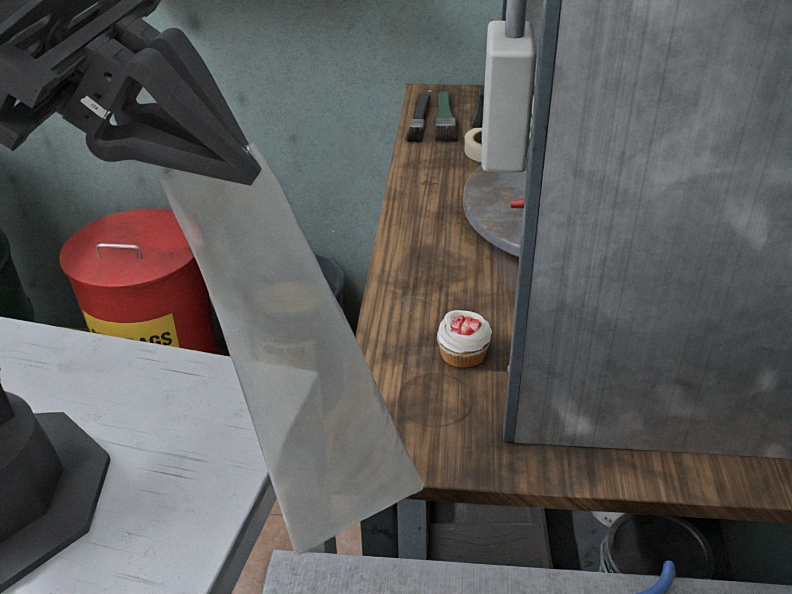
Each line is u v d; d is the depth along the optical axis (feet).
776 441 2.804
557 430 2.867
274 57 5.652
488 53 2.164
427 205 4.255
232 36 5.587
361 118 5.875
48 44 1.214
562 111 2.140
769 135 2.129
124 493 2.471
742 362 2.604
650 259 2.397
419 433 2.973
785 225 2.287
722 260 2.377
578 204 2.306
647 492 2.745
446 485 2.780
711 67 2.034
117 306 5.719
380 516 3.002
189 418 2.719
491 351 3.328
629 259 2.403
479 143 4.800
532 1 5.124
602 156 2.208
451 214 4.180
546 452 2.892
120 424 2.701
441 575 2.278
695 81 2.059
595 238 2.369
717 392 2.691
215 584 2.240
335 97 5.793
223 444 2.624
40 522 2.354
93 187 6.445
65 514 2.376
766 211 2.266
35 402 2.790
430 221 4.129
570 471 2.822
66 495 2.431
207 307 6.304
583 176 2.250
